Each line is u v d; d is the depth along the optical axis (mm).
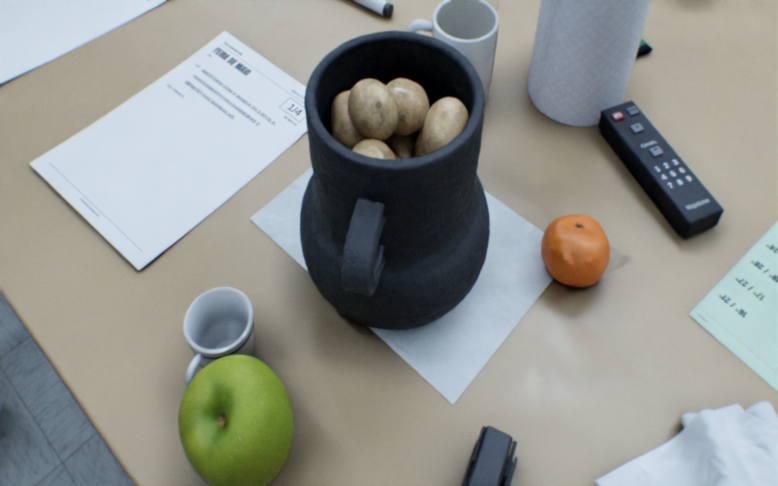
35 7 981
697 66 906
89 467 1407
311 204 646
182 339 666
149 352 658
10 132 834
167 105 862
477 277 659
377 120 564
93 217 751
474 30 852
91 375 644
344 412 621
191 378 589
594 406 625
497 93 878
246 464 518
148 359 654
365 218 544
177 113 854
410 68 642
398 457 597
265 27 959
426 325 674
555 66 805
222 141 825
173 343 664
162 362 652
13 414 1475
